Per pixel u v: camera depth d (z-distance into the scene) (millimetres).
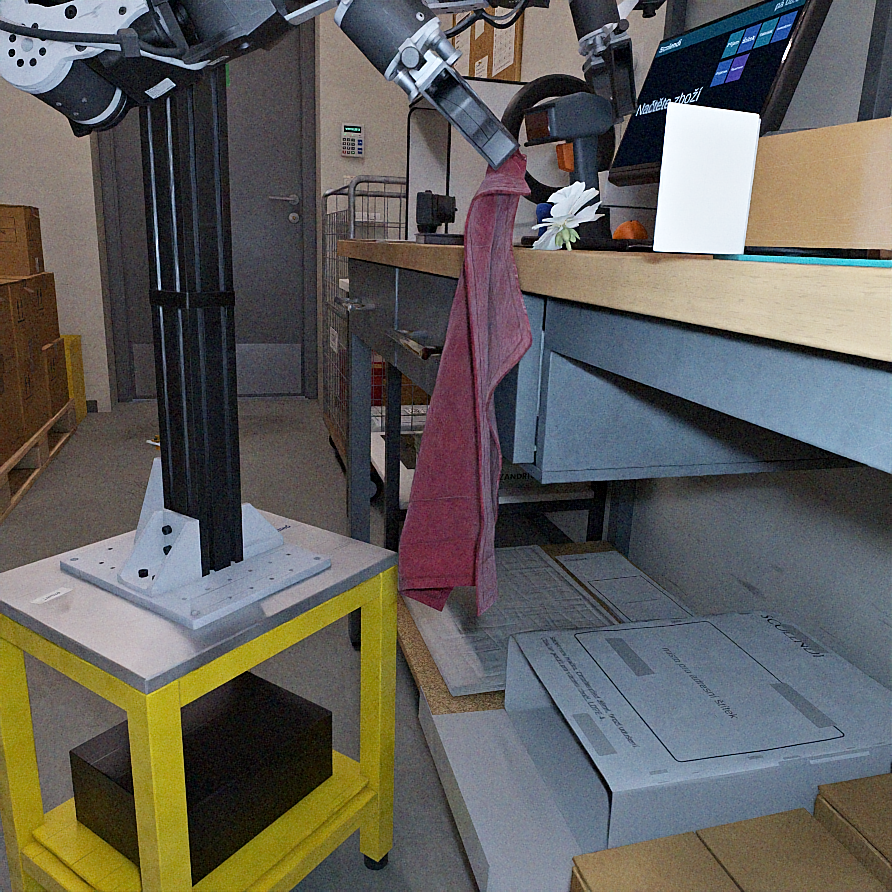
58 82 544
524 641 1062
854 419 279
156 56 537
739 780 817
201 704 1005
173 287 776
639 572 1607
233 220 3850
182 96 724
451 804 908
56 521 2287
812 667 1025
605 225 1017
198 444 811
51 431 3187
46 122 3312
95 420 3519
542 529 2338
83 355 3595
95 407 3666
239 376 4056
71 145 3360
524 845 861
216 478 840
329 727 1002
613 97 946
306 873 918
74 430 3286
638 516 1771
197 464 814
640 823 798
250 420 3630
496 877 814
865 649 1132
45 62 535
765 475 1336
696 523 1545
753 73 1030
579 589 1486
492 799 931
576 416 581
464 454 644
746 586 1397
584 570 1607
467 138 559
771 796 839
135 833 854
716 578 1486
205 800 836
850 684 988
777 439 637
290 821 945
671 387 397
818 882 653
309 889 1028
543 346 590
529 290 518
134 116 3615
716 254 347
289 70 3741
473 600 1422
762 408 329
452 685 1149
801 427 306
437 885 1042
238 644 753
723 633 1106
